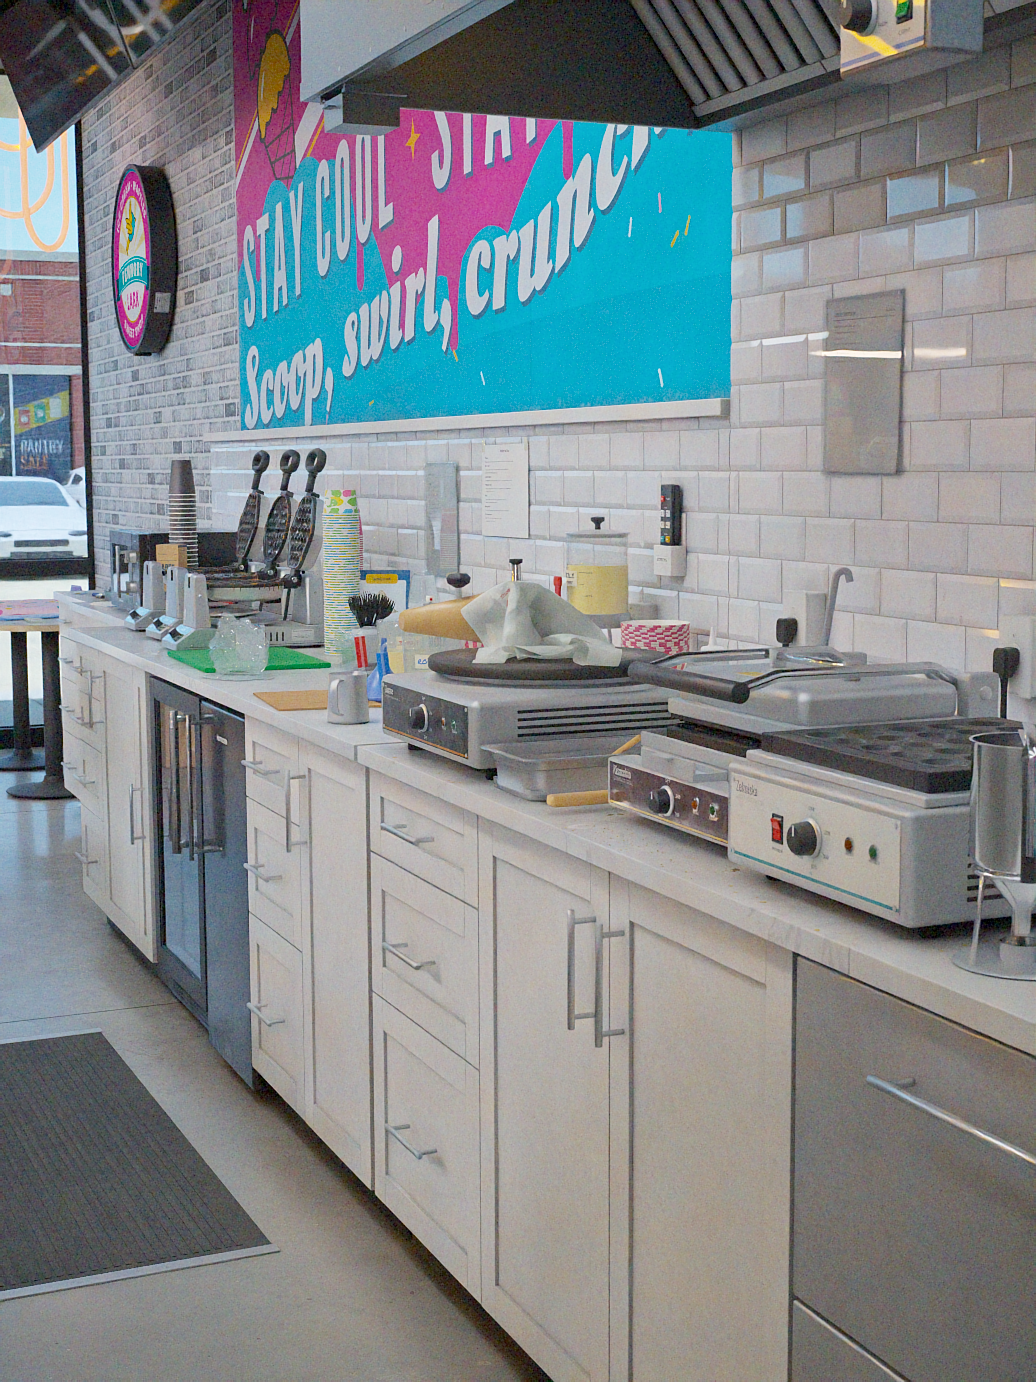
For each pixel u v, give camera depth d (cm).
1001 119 279.8
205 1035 476.8
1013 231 278.6
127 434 888.9
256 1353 305.8
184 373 784.0
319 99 316.2
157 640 537.9
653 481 385.4
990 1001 173.7
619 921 246.6
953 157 291.1
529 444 440.6
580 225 437.0
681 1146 235.3
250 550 576.6
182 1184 376.8
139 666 492.1
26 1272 336.2
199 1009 477.3
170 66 779.9
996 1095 176.0
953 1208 183.0
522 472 444.3
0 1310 321.8
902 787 198.5
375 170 560.8
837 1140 201.3
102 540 954.0
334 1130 364.5
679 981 233.6
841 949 194.9
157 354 826.0
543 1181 275.1
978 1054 178.2
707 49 328.3
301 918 377.8
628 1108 247.0
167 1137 403.6
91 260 944.5
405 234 540.7
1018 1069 172.8
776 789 214.5
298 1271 336.9
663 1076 238.8
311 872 371.5
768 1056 213.6
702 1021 228.7
